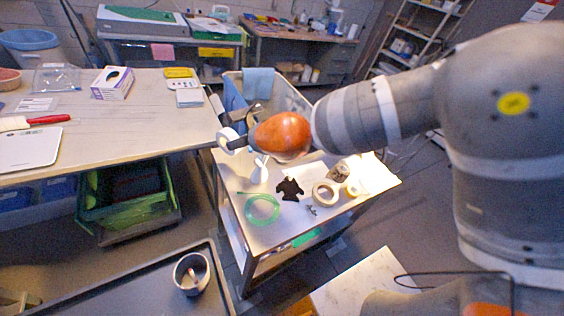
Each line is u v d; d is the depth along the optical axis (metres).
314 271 1.435
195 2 2.382
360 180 0.979
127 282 0.546
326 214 0.801
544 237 0.226
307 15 3.168
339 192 0.897
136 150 0.825
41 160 0.690
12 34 1.804
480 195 0.241
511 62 0.175
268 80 1.740
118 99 1.017
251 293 1.264
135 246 1.310
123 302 0.516
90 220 1.019
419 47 3.385
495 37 0.200
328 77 3.382
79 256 1.211
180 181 1.719
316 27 2.982
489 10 2.614
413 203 2.120
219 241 1.442
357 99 0.325
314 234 1.210
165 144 0.881
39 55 1.783
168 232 1.413
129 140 0.854
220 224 1.390
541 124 0.168
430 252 1.745
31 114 0.841
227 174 0.837
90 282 1.139
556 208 0.205
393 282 0.687
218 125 1.047
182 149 0.905
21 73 0.925
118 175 1.405
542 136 0.171
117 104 0.997
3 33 1.743
